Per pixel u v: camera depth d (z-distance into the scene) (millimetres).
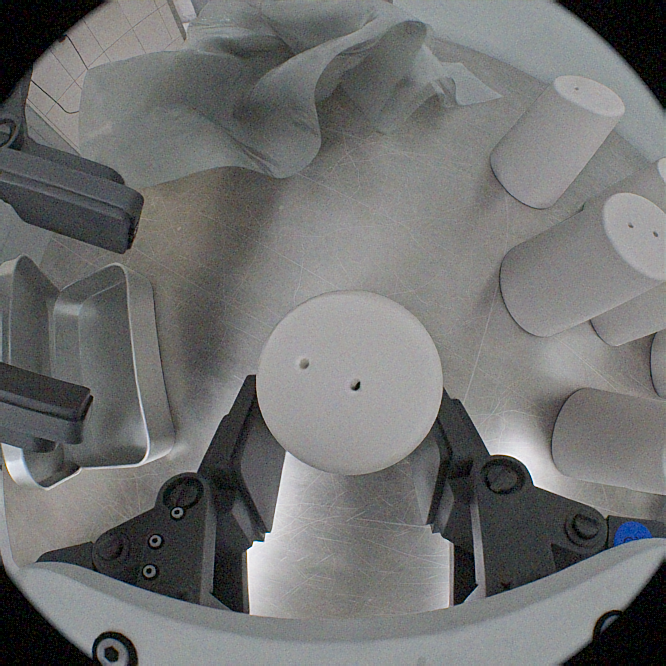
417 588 110
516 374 124
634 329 99
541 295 103
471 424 69
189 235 137
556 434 115
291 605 110
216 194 140
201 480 53
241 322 130
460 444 53
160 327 131
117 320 132
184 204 140
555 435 116
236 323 130
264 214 137
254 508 61
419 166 140
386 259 132
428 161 140
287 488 120
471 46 162
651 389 118
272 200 138
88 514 117
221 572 51
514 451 119
